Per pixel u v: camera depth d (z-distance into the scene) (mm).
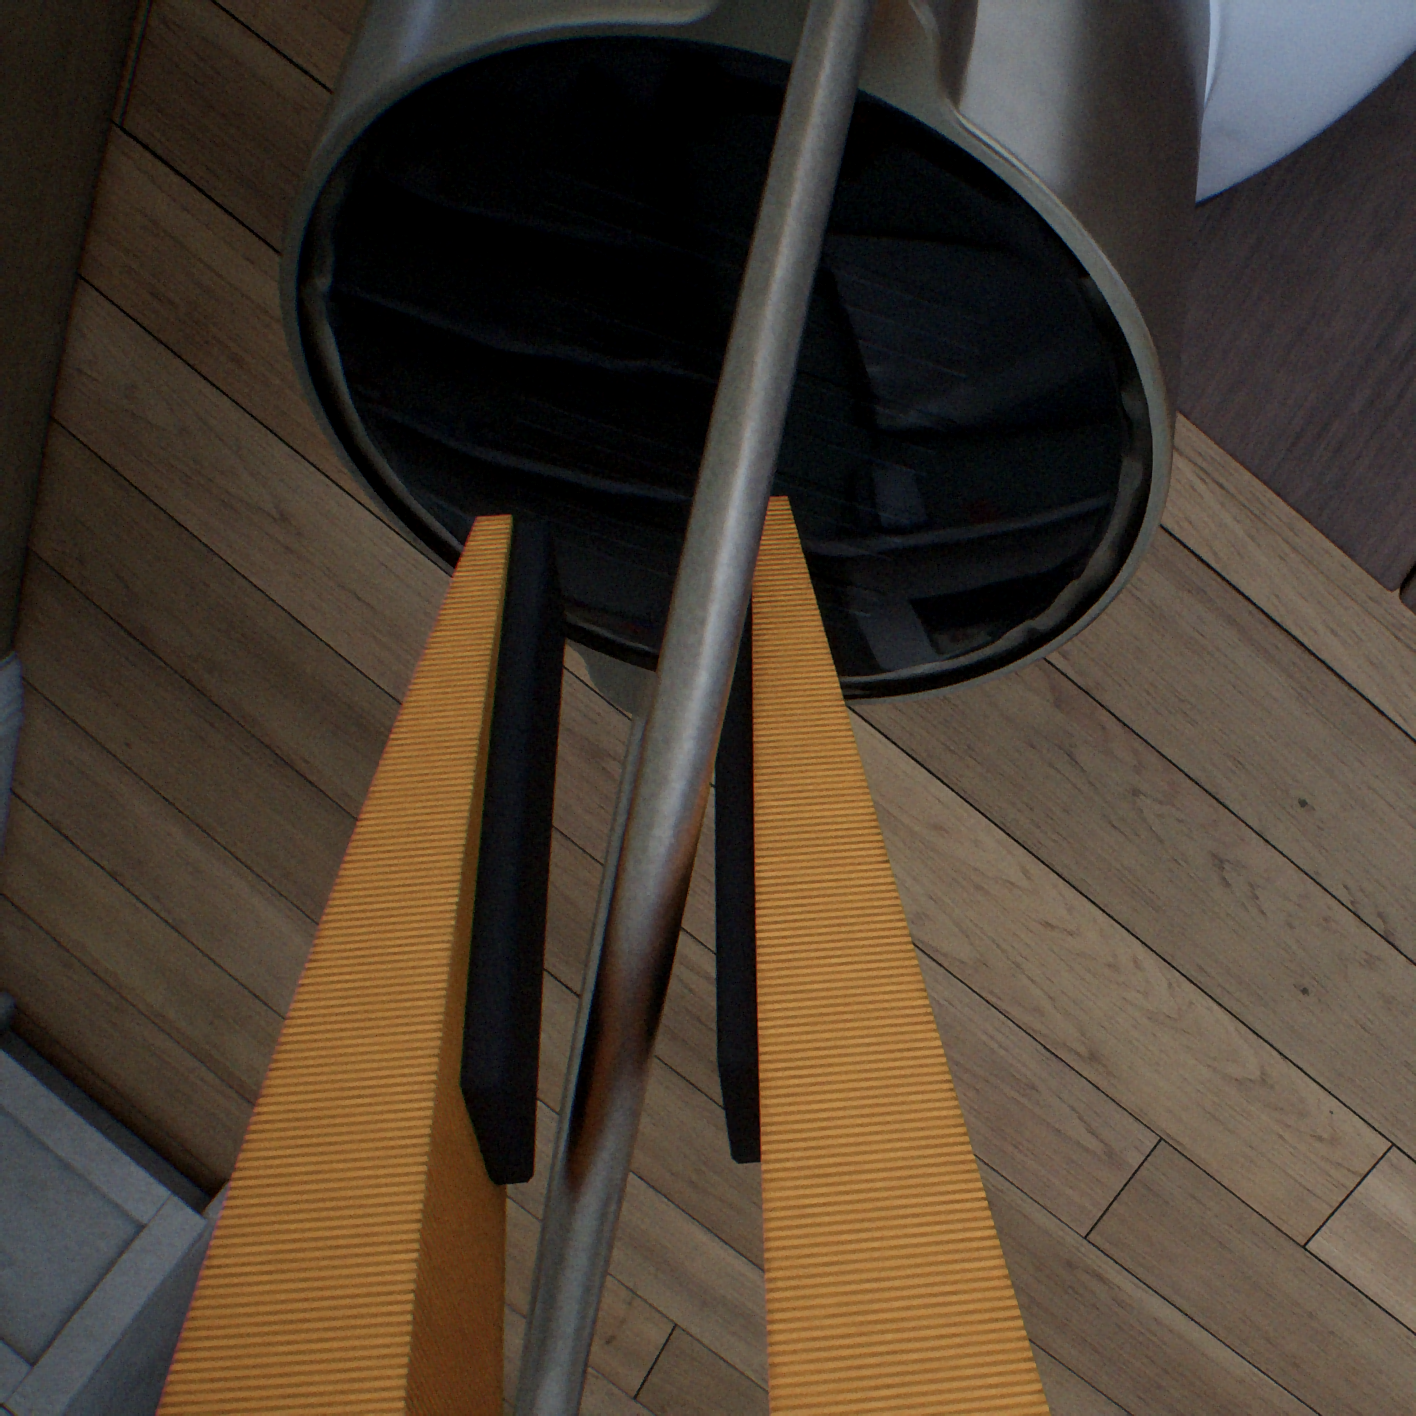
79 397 1412
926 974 1526
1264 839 1395
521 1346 1893
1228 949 1451
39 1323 1628
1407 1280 1583
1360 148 428
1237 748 1359
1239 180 180
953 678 138
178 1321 1877
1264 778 1367
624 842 71
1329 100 166
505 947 74
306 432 1386
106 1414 1754
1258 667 1322
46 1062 1849
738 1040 72
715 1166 1693
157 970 1737
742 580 70
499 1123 72
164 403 1398
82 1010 1797
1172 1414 1726
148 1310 1732
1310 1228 1575
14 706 1589
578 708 1466
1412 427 461
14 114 1140
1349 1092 1495
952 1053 1562
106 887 1696
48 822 1672
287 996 1711
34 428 1403
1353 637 1295
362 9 1196
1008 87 94
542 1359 83
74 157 1246
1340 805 1365
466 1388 67
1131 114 104
